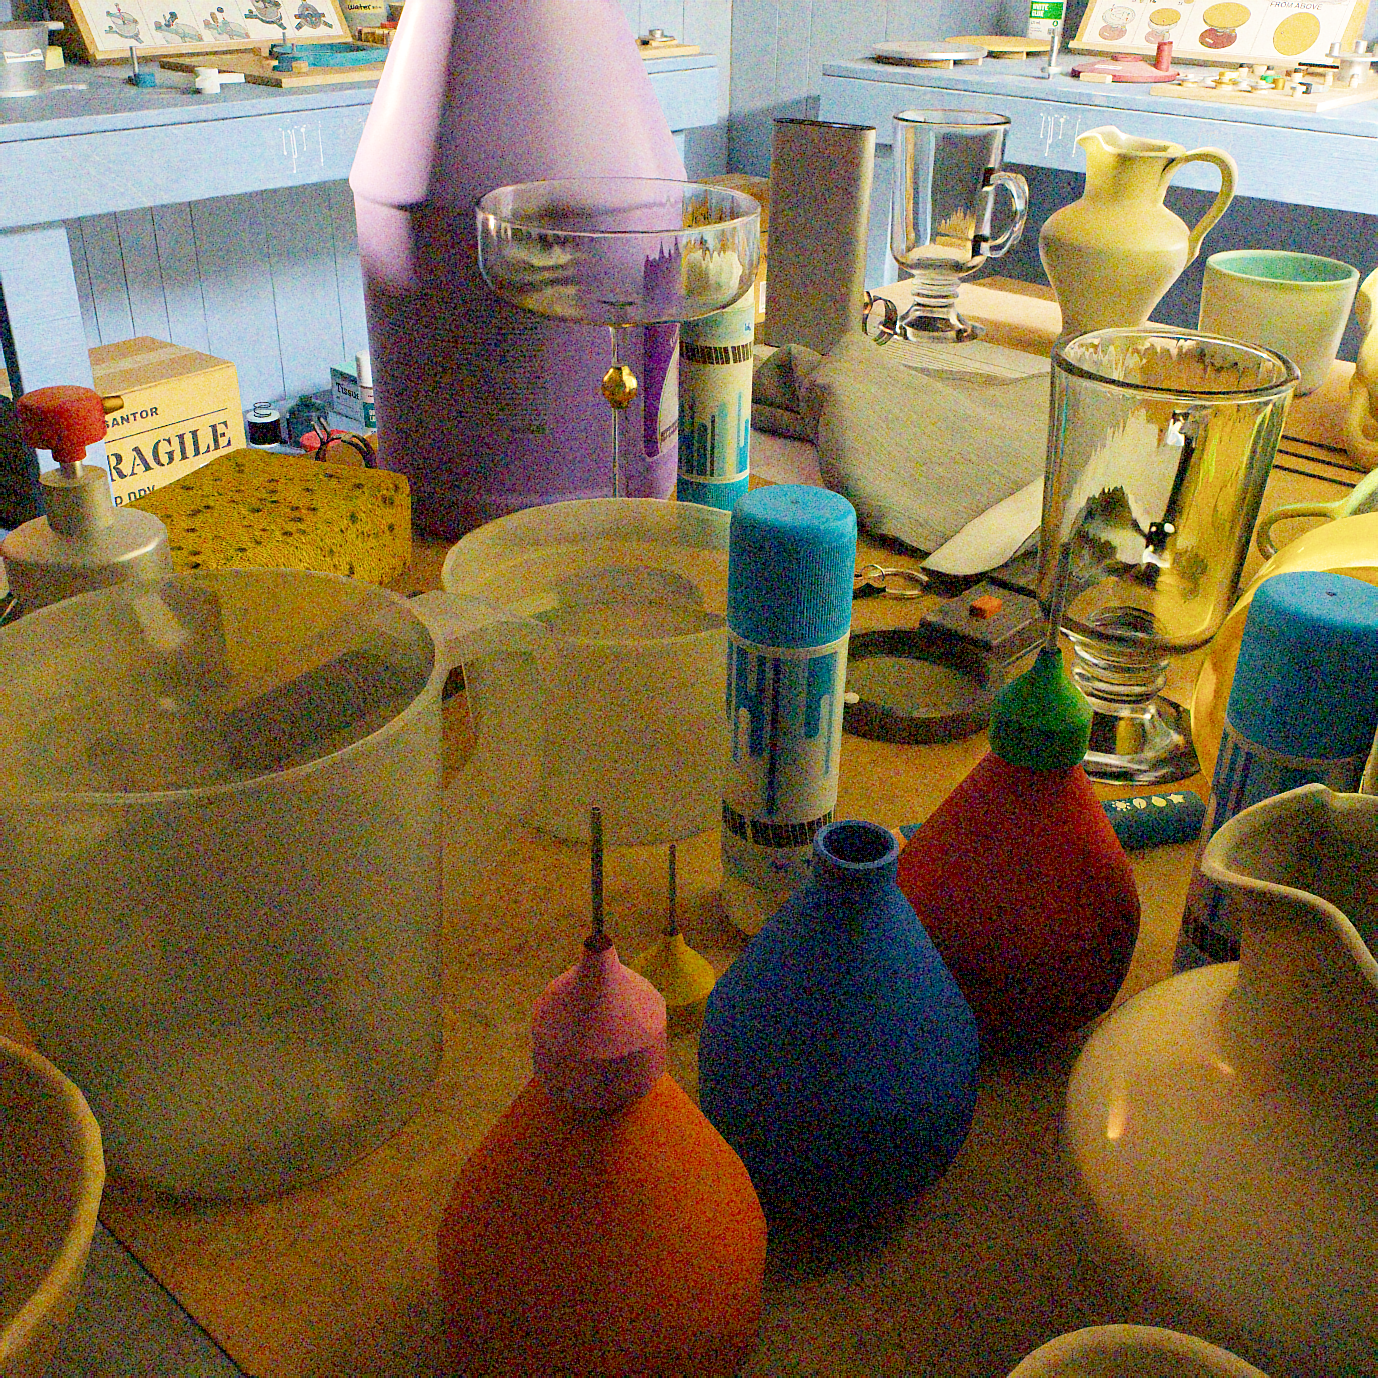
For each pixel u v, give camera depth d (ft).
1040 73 7.310
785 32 10.450
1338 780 1.096
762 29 10.570
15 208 5.427
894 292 3.611
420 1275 1.053
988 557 2.098
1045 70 7.035
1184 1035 0.850
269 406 7.893
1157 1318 0.785
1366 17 7.963
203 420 7.021
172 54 7.085
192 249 8.187
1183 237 2.994
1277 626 1.063
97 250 7.789
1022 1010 1.183
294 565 1.842
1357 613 1.050
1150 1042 0.859
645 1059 0.821
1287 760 1.092
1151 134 6.587
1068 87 6.818
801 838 1.322
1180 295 9.186
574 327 2.035
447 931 1.397
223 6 7.338
